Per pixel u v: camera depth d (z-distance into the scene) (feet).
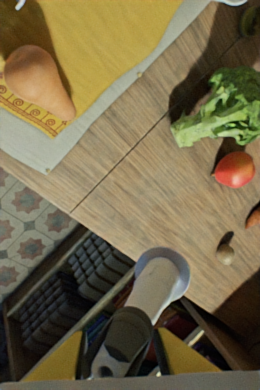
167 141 1.958
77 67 1.495
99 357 0.328
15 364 4.497
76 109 1.585
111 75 1.574
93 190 1.903
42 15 1.340
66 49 1.440
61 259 5.121
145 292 0.481
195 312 3.245
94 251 4.891
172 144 1.984
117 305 4.034
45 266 5.374
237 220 2.622
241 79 1.578
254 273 3.136
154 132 1.888
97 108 1.649
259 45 1.907
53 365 0.339
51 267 5.256
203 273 2.775
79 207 1.917
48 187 1.769
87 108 1.606
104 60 1.532
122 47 1.538
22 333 5.142
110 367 0.322
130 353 0.330
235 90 1.653
